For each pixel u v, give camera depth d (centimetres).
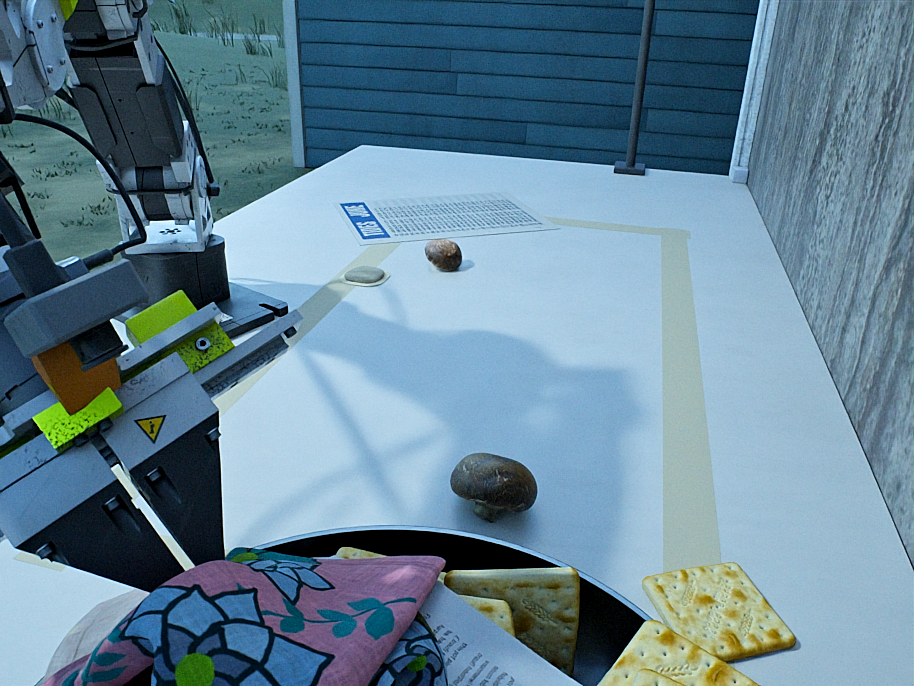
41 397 26.7
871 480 53.9
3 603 40.8
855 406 60.8
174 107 62.0
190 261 72.9
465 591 34.3
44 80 31.6
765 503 51.2
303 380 65.0
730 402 63.7
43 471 26.9
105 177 65.0
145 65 55.4
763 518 49.7
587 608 37.8
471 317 78.3
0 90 27.6
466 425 59.2
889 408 53.3
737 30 364.2
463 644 31.0
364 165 140.7
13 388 27.0
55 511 26.6
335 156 448.6
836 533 48.4
